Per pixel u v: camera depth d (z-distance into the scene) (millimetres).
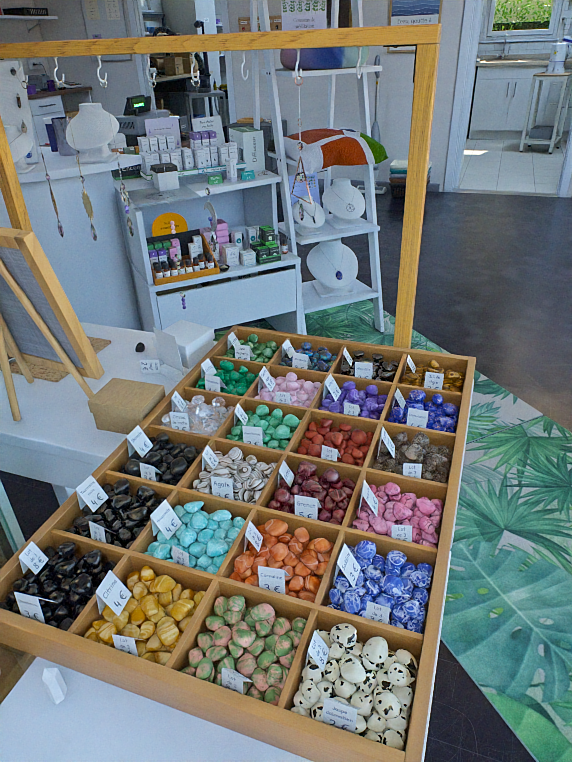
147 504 659
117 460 714
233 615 525
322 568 571
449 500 625
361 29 738
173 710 481
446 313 2926
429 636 486
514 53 7252
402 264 883
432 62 729
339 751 419
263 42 787
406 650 494
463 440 714
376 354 921
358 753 411
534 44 7133
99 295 2338
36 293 764
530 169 5767
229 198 2737
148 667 471
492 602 1444
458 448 701
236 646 498
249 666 483
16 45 917
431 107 757
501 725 1193
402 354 924
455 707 1228
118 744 459
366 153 2331
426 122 768
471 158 6362
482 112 7207
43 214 2074
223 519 625
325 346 968
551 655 1317
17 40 5404
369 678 470
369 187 2537
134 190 2197
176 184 2184
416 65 737
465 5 4344
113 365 998
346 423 781
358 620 506
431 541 606
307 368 919
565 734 1170
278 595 531
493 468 1882
